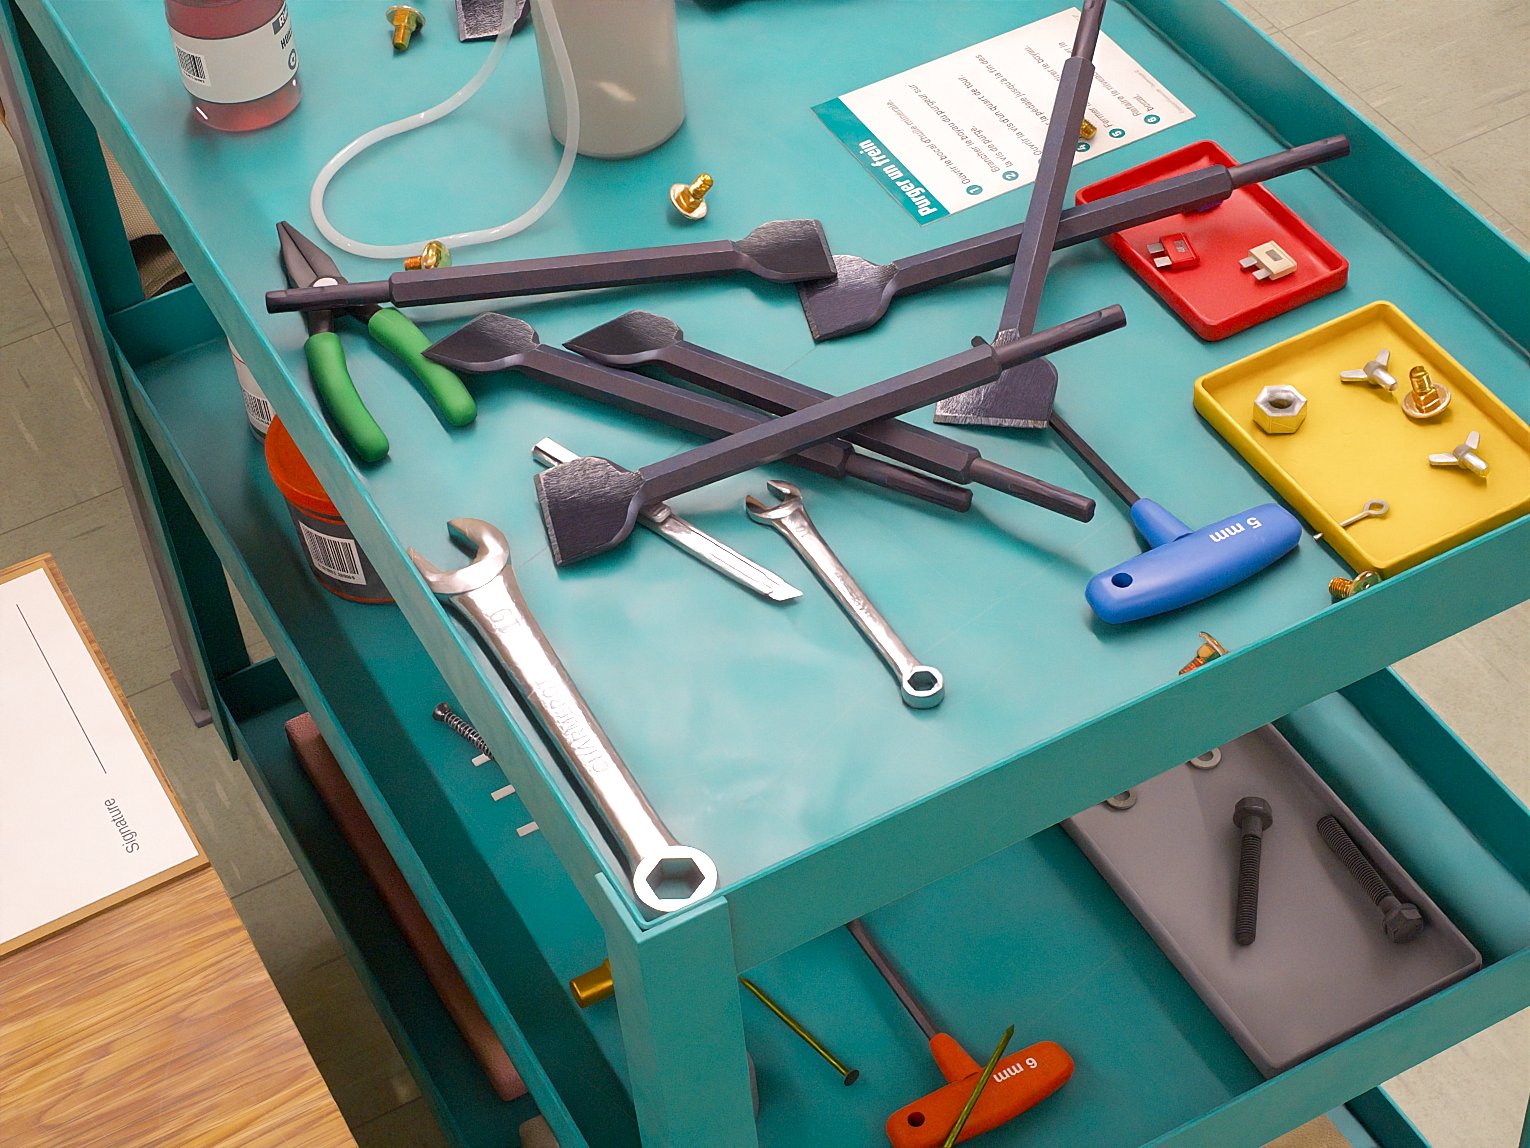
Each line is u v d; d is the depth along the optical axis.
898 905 1.419
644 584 1.164
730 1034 1.043
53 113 1.607
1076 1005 1.370
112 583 2.329
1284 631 1.061
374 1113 1.956
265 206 1.354
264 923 2.076
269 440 1.556
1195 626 1.127
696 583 1.163
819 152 1.353
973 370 1.171
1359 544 1.133
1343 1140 1.633
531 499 1.203
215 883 1.305
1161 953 1.388
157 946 1.282
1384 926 1.373
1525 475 1.167
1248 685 1.071
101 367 1.965
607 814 1.071
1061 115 1.278
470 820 1.477
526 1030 1.383
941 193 1.324
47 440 2.455
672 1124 1.062
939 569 1.158
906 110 1.369
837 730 1.103
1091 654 1.121
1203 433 1.202
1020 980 1.383
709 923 0.995
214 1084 1.228
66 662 1.403
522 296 1.295
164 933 1.287
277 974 2.044
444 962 1.784
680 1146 1.074
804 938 1.035
